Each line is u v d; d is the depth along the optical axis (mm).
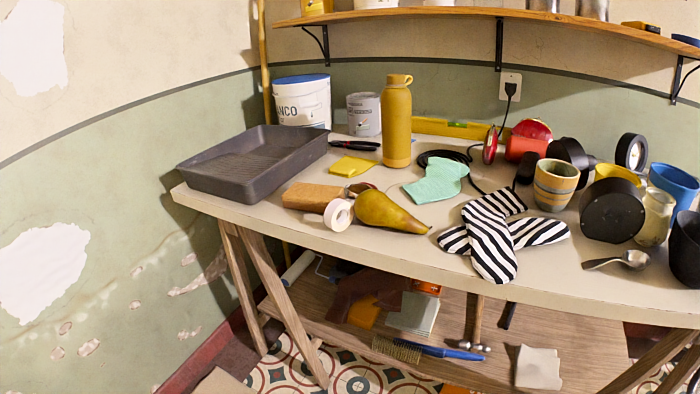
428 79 891
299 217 554
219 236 1054
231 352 1084
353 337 880
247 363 1041
